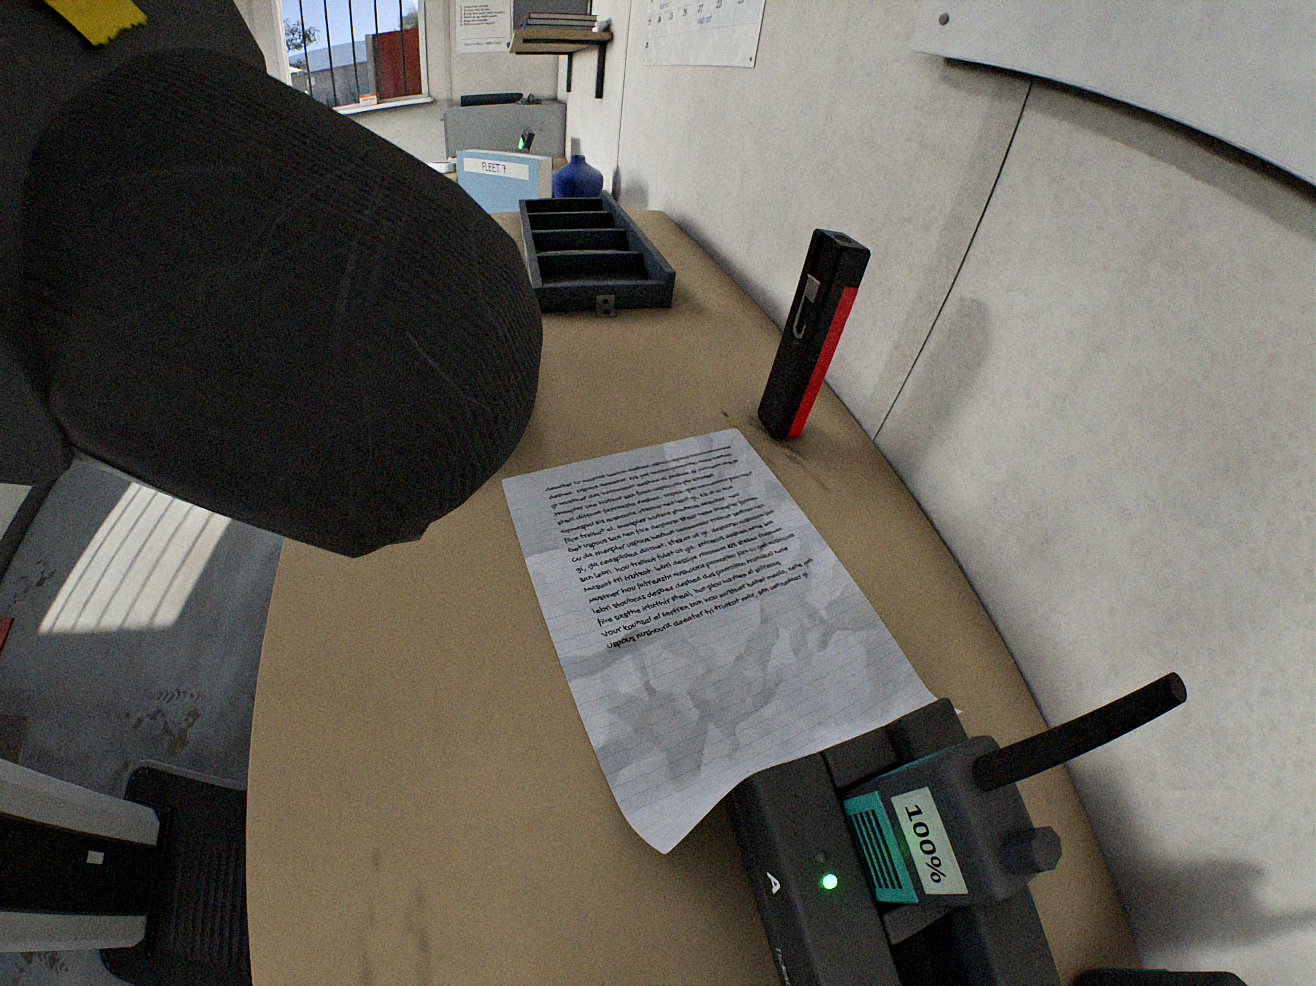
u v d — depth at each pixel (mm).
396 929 158
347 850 179
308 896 159
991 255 257
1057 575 245
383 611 273
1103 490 207
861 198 370
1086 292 194
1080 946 138
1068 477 232
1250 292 98
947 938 134
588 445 385
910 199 314
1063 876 171
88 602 1018
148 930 390
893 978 116
